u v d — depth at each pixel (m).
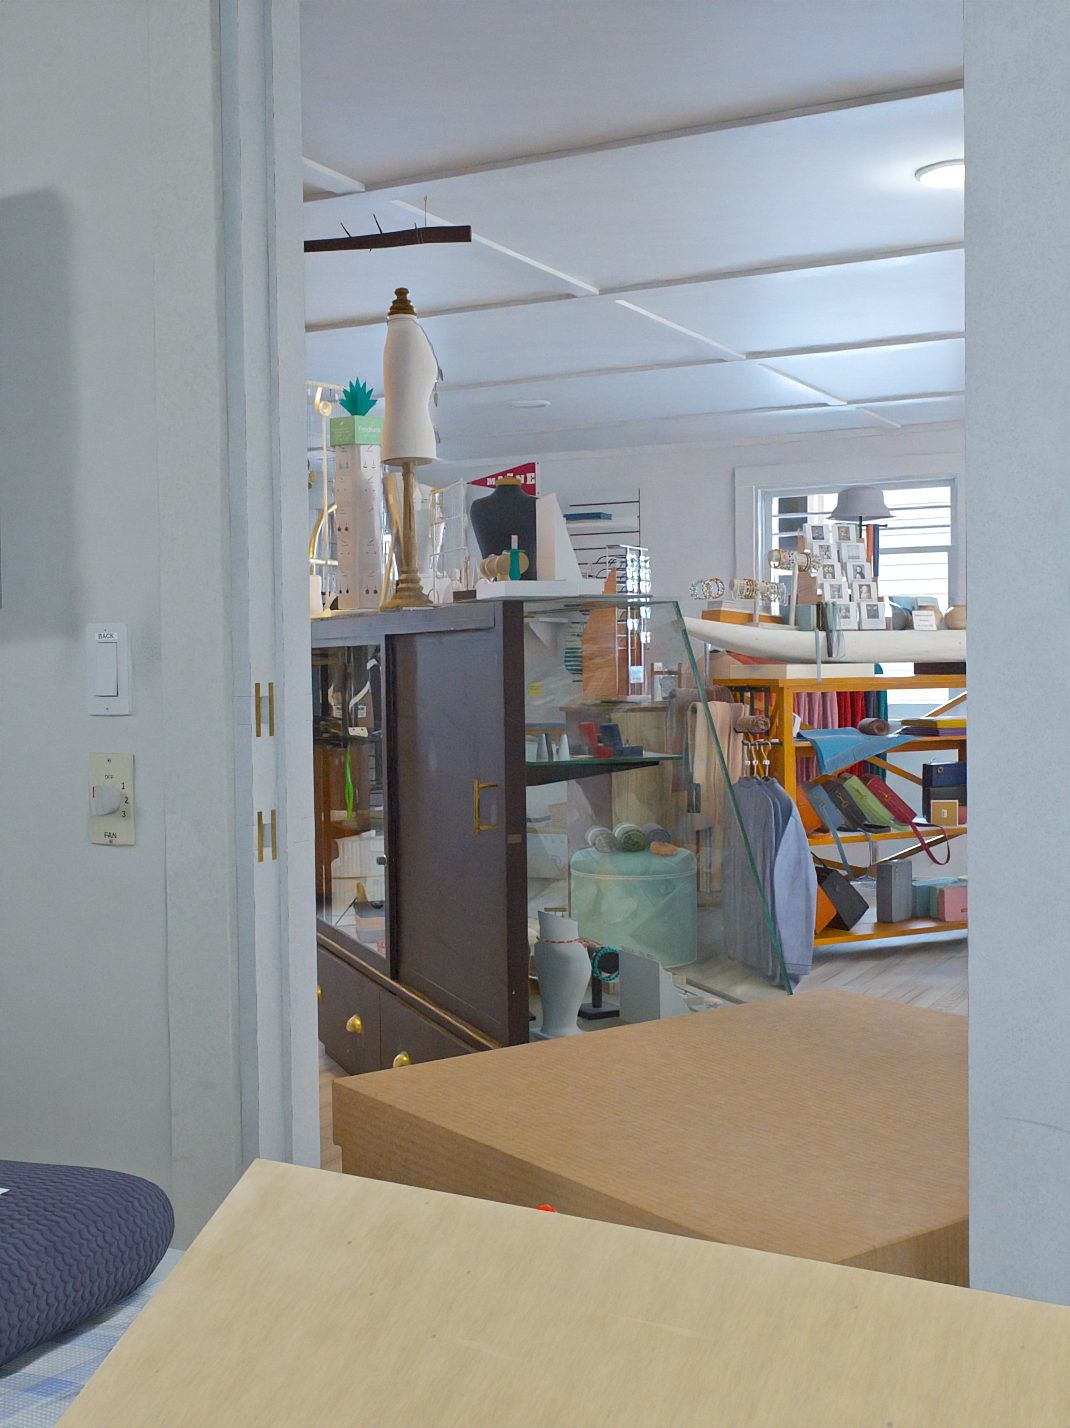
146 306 1.962
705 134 3.296
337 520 4.442
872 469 7.728
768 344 5.625
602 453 8.380
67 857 2.052
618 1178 1.976
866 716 6.964
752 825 5.767
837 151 3.475
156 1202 0.683
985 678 1.409
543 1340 0.215
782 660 6.141
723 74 3.005
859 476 7.759
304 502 2.000
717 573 8.131
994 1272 1.422
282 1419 0.215
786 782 5.889
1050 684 1.372
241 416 1.900
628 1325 0.213
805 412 7.218
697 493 8.166
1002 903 1.406
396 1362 0.218
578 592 3.252
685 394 6.676
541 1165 2.025
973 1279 1.435
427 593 4.462
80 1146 2.059
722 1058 2.563
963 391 6.681
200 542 1.913
